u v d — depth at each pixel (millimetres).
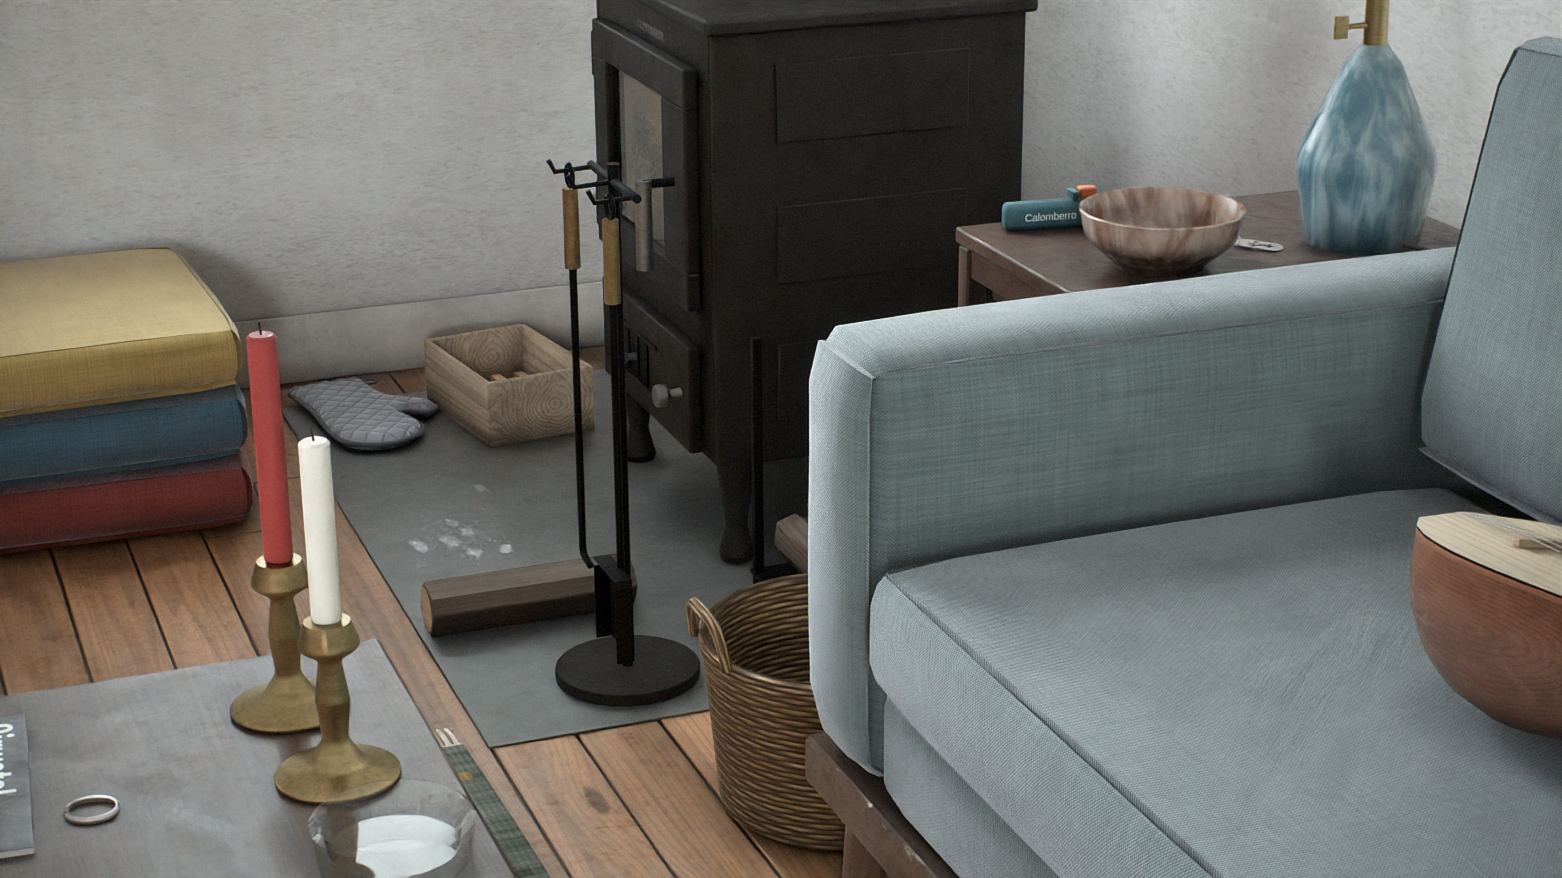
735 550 3337
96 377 3334
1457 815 1761
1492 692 1824
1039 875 1994
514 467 3686
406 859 1670
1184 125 3393
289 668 1862
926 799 2194
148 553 3395
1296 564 2184
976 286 2780
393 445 3744
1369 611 2094
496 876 1648
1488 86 2769
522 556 3370
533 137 4084
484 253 4115
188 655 3089
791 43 3124
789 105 3145
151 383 3368
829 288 3248
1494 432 2236
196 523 3455
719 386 3236
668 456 3726
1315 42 3074
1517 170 2228
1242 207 2615
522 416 3773
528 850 2623
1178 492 2323
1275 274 2397
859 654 2275
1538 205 2196
